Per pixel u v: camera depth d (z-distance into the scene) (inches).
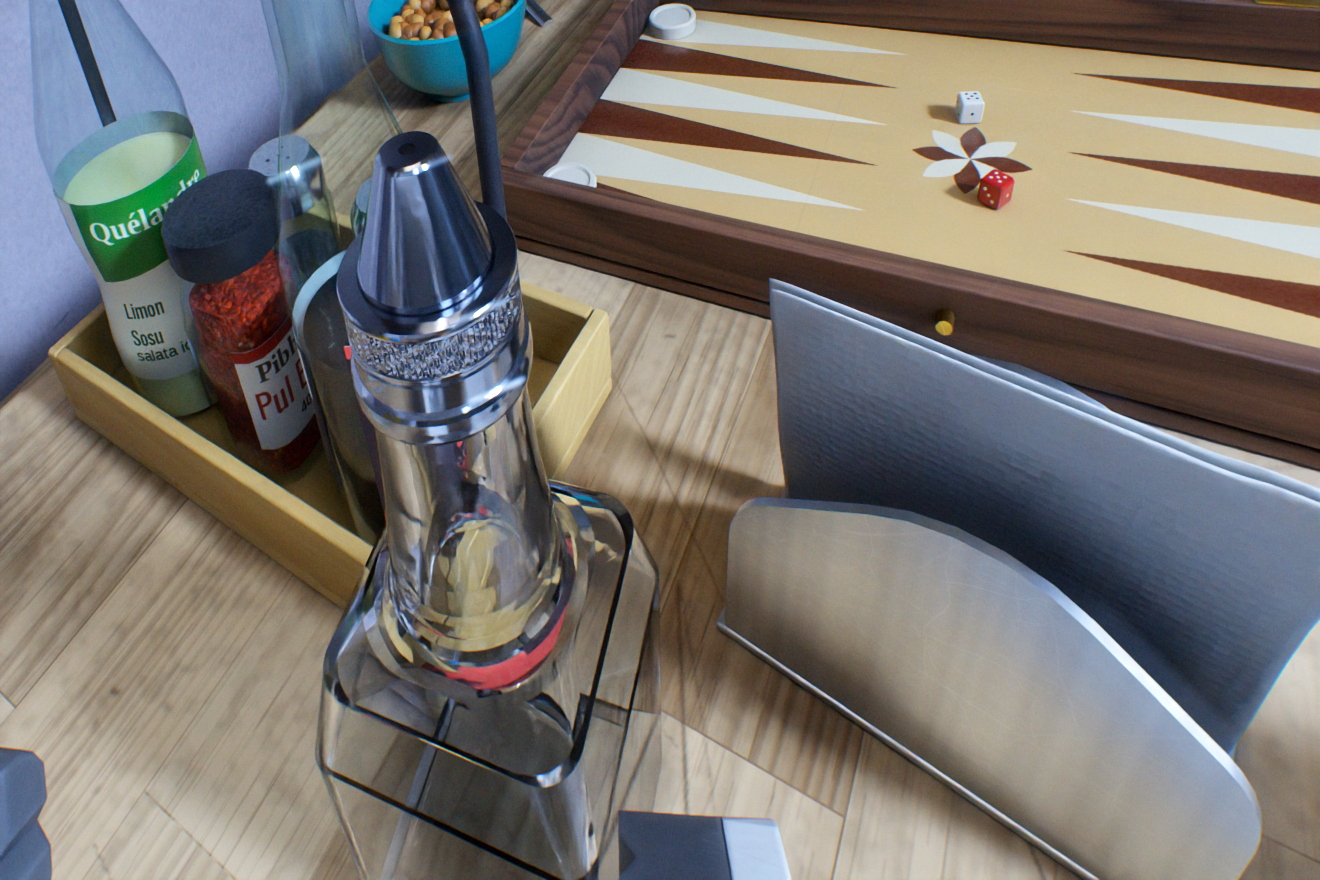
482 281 5.79
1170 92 16.92
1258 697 7.76
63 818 11.05
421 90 21.54
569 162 18.35
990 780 9.09
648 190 17.70
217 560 13.46
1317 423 11.05
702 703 10.65
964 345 13.20
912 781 9.65
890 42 20.04
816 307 8.49
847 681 9.98
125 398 14.26
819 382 9.20
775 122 18.59
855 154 17.32
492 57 20.90
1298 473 11.36
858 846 9.31
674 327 15.25
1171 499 7.03
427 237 5.55
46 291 38.25
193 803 10.89
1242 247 13.84
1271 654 7.35
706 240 14.90
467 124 21.42
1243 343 11.26
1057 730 8.20
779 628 10.42
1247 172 15.00
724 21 22.17
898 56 19.56
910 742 9.69
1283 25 16.51
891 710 9.68
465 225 5.69
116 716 11.91
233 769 11.11
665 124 19.30
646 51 21.79
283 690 11.75
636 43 22.18
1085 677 7.73
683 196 17.35
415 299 5.62
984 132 17.08
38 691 12.40
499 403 5.94
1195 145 15.72
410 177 5.47
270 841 10.41
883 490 9.65
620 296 16.06
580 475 13.37
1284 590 6.84
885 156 17.10
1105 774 8.04
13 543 14.45
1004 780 8.95
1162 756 7.54
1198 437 11.97
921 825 9.34
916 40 19.90
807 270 14.09
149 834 10.72
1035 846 9.03
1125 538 7.64
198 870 10.32
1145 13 17.60
